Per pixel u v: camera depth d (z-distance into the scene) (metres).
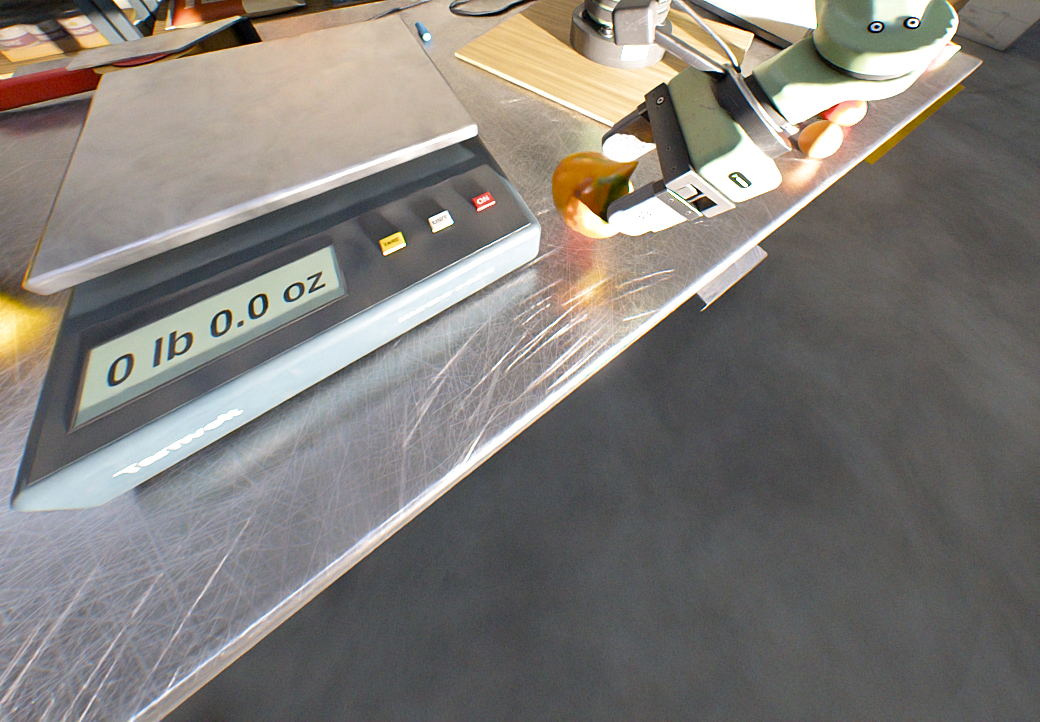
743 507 0.796
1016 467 0.872
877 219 1.383
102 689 0.178
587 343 0.301
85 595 0.197
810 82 0.200
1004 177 1.587
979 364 1.033
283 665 0.624
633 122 0.296
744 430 0.894
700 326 1.065
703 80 0.245
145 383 0.209
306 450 0.244
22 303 0.299
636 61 0.578
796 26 0.645
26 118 0.449
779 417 0.917
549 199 0.405
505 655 0.644
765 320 1.088
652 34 0.209
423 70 0.384
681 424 0.896
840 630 0.684
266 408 0.241
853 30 0.183
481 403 0.268
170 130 0.302
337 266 0.265
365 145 0.302
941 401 0.962
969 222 1.398
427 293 0.263
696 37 0.680
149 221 0.241
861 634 0.682
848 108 0.496
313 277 0.258
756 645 0.666
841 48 0.184
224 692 0.603
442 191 0.319
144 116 0.312
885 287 1.186
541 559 0.726
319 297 0.249
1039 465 0.877
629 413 0.906
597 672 0.636
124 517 0.218
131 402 0.202
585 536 0.752
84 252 0.224
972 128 1.828
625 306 0.325
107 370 0.213
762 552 0.750
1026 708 0.635
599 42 0.568
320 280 0.257
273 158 0.286
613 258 0.358
